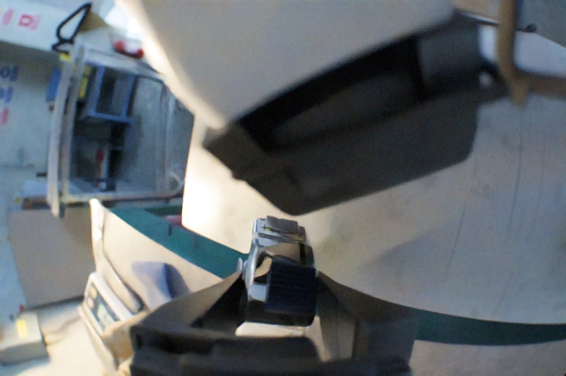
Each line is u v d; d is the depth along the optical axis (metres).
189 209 0.286
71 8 1.306
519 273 0.099
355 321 0.064
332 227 0.192
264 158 0.052
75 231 0.845
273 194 0.065
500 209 0.116
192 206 0.283
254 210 0.233
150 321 0.055
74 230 0.840
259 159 0.053
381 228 0.171
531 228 0.096
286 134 0.057
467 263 0.130
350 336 0.066
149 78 1.126
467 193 0.133
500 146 0.116
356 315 0.065
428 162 0.051
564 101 0.066
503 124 0.112
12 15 0.582
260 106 0.059
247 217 0.238
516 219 0.106
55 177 0.561
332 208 0.192
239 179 0.058
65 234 0.792
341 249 0.188
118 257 0.457
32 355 0.327
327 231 0.195
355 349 0.061
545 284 0.078
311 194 0.065
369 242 0.175
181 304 0.073
